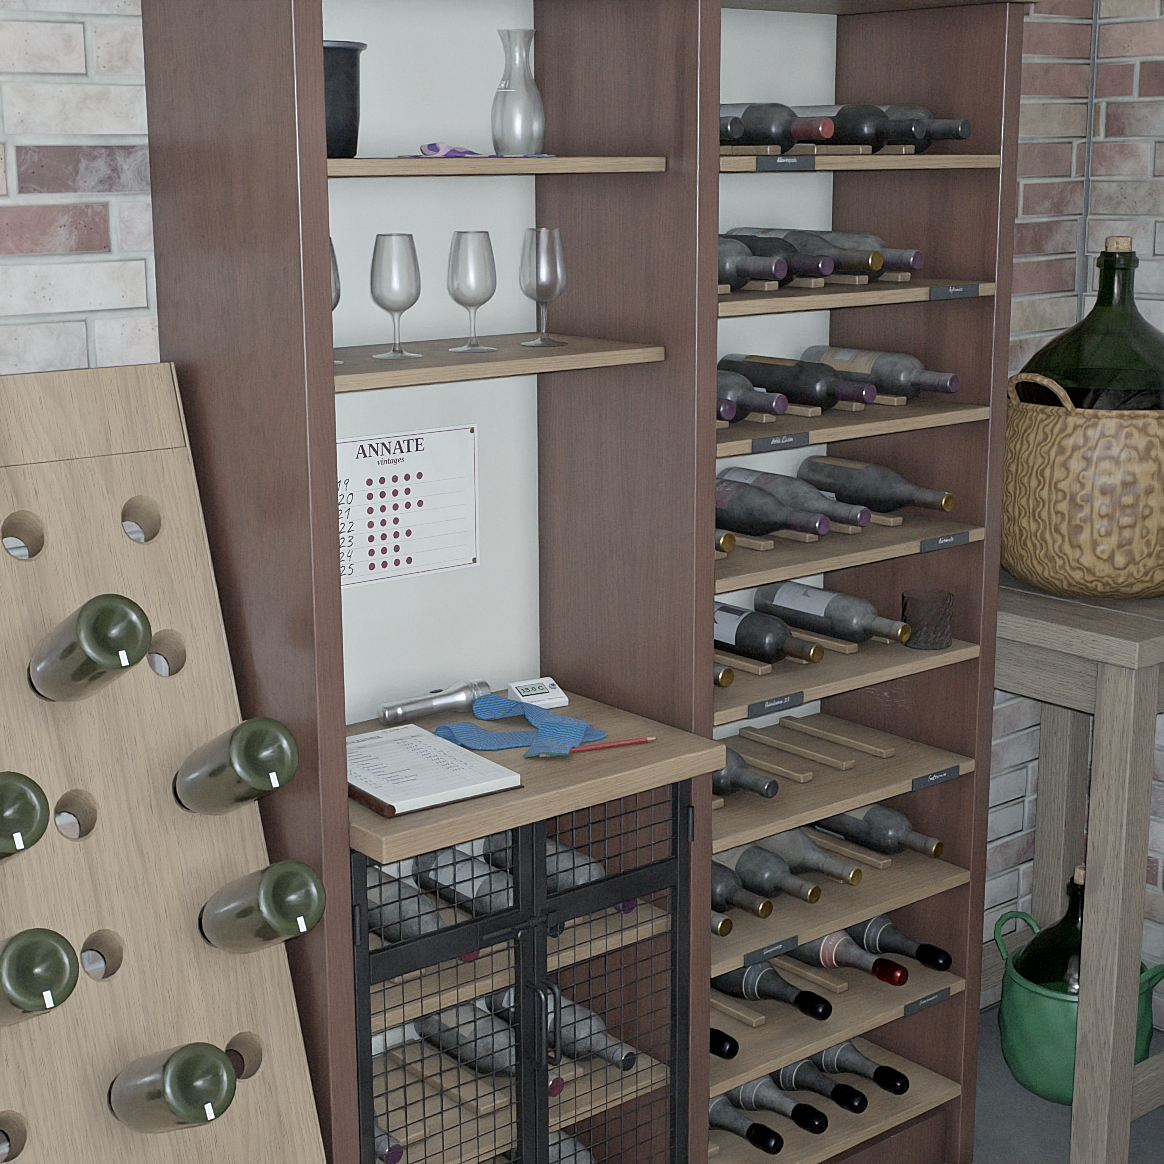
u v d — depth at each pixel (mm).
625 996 2826
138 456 2296
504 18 2640
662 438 2584
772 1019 2979
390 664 2698
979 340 2918
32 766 2166
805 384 2831
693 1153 2766
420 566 2703
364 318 2575
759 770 2989
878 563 3146
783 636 2853
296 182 2089
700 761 2540
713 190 2479
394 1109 2404
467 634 2778
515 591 2822
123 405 2292
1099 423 3050
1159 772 3622
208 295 2280
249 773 2110
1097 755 2990
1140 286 3503
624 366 2624
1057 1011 3346
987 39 2827
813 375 2828
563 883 2703
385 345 2575
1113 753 2966
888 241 3031
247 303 2210
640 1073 2744
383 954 2343
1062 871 3725
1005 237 2873
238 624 2339
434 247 2628
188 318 2327
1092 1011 3070
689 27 2431
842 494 3068
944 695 3074
